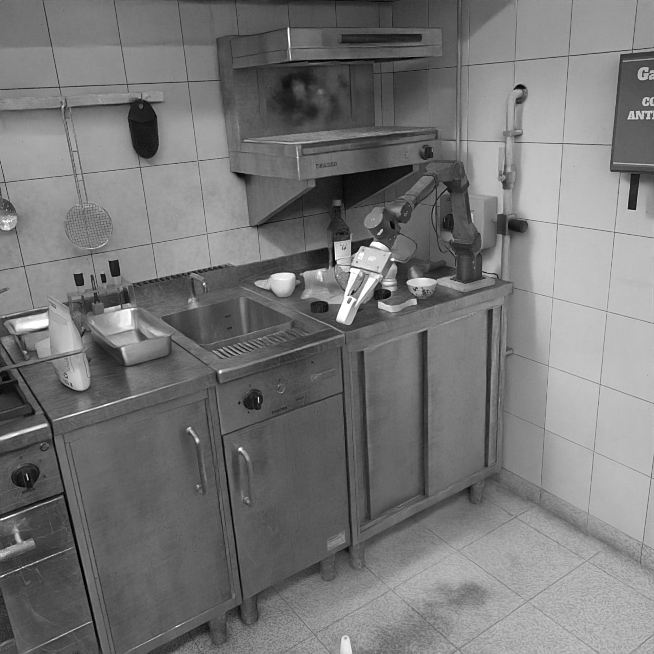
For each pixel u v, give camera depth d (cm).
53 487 148.6
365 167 203.9
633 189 180.4
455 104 234.9
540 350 229.6
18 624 151.6
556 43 196.2
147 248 218.7
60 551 153.0
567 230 208.6
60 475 148.9
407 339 204.5
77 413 144.9
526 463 248.7
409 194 186.0
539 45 201.1
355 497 205.3
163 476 164.0
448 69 233.7
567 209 206.7
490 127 224.3
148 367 167.2
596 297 205.7
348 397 192.8
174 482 166.2
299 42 180.4
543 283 221.5
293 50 180.0
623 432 209.5
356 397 198.3
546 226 214.9
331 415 191.3
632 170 179.4
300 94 224.6
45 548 150.7
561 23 193.3
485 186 232.4
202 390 163.9
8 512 146.4
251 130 217.6
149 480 162.0
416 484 224.8
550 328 223.7
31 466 143.2
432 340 207.5
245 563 186.8
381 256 177.4
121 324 194.0
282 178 210.7
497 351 227.7
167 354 173.4
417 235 269.0
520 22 204.7
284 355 172.4
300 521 194.9
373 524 213.4
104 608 163.7
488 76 219.8
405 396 210.6
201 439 167.6
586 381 216.6
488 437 237.9
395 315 194.3
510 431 251.7
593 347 211.1
